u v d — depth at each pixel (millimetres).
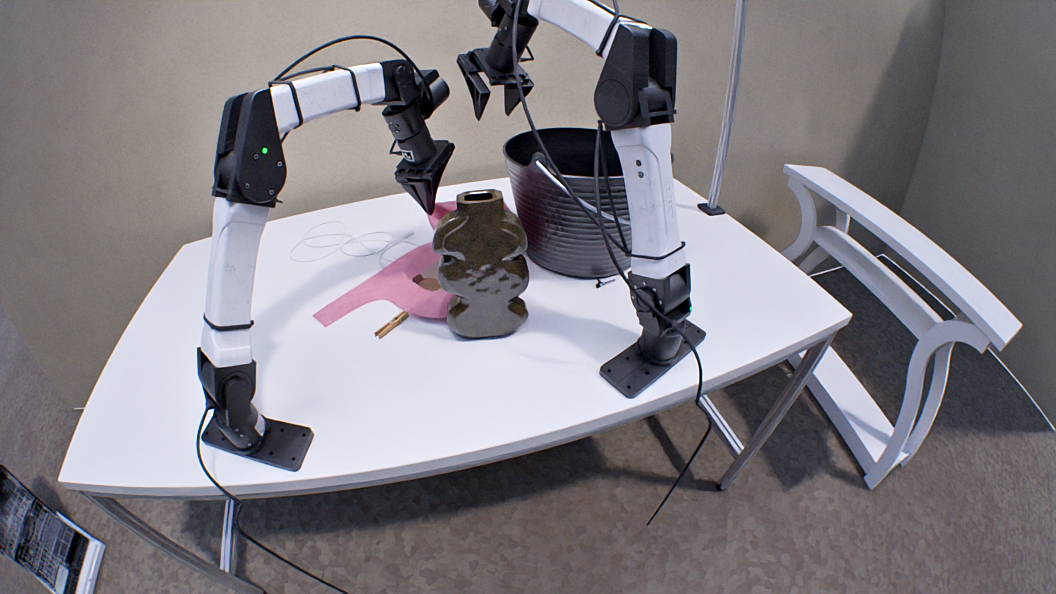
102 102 637
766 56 1211
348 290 740
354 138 1053
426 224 957
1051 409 779
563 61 1086
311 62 880
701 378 487
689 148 1385
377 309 692
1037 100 689
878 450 1056
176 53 691
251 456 418
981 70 1070
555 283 751
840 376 1390
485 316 597
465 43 983
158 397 482
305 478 415
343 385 546
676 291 512
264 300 715
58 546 475
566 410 517
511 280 565
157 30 618
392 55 945
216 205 353
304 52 856
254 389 412
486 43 998
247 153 325
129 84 662
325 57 886
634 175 470
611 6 1006
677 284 515
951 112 1458
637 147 443
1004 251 1255
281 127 361
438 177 671
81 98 581
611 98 422
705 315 667
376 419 500
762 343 602
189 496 396
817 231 1395
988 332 572
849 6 1107
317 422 488
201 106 819
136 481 345
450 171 1206
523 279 567
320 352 600
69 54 469
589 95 1173
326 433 475
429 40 950
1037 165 846
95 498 343
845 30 1184
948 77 1374
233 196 334
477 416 510
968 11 949
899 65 1357
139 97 703
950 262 828
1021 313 1131
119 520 389
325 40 857
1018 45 668
